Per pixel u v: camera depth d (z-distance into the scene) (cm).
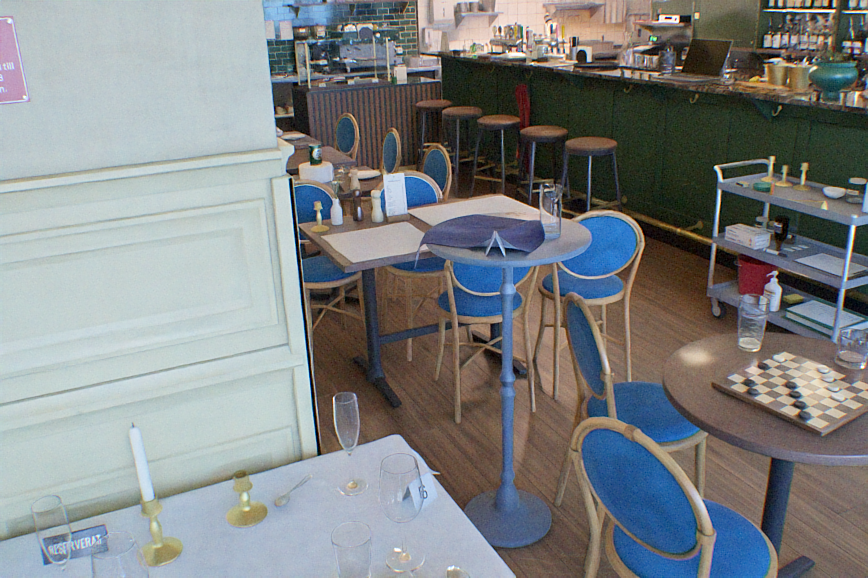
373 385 366.9
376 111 754.1
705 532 151.1
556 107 647.6
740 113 468.4
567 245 220.0
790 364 210.1
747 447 179.2
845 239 417.3
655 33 921.7
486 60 688.7
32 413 153.0
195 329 163.5
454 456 308.3
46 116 139.5
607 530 193.5
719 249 480.9
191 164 150.1
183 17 144.2
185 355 164.7
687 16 848.9
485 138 771.0
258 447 179.0
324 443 320.5
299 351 174.3
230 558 146.6
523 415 336.2
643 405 245.2
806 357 216.7
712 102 486.6
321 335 423.3
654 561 178.5
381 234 343.1
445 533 151.3
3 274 144.7
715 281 479.1
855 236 411.3
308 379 177.5
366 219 367.2
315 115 729.9
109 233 149.9
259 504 160.4
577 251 216.4
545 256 211.6
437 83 772.9
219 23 147.2
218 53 148.9
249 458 179.0
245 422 175.8
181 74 147.2
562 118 641.4
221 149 154.9
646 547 171.8
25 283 146.9
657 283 479.3
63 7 135.2
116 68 142.0
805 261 374.9
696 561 177.7
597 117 599.1
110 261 152.4
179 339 162.2
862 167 399.8
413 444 317.5
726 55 486.1
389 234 342.7
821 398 192.3
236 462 178.0
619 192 536.0
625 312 342.5
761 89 421.9
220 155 153.4
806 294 410.6
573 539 258.8
